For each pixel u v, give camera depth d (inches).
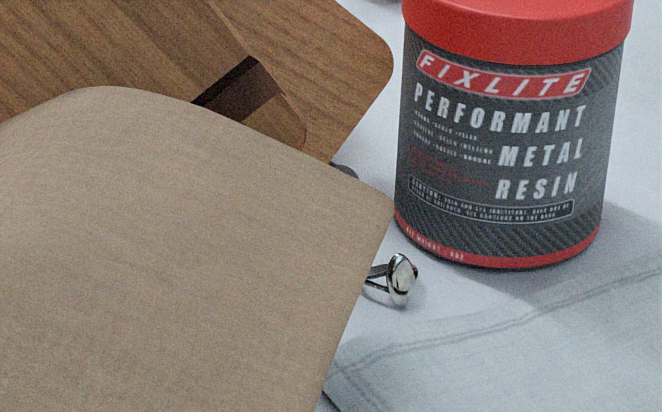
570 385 21.28
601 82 22.36
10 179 19.60
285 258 19.51
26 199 19.20
